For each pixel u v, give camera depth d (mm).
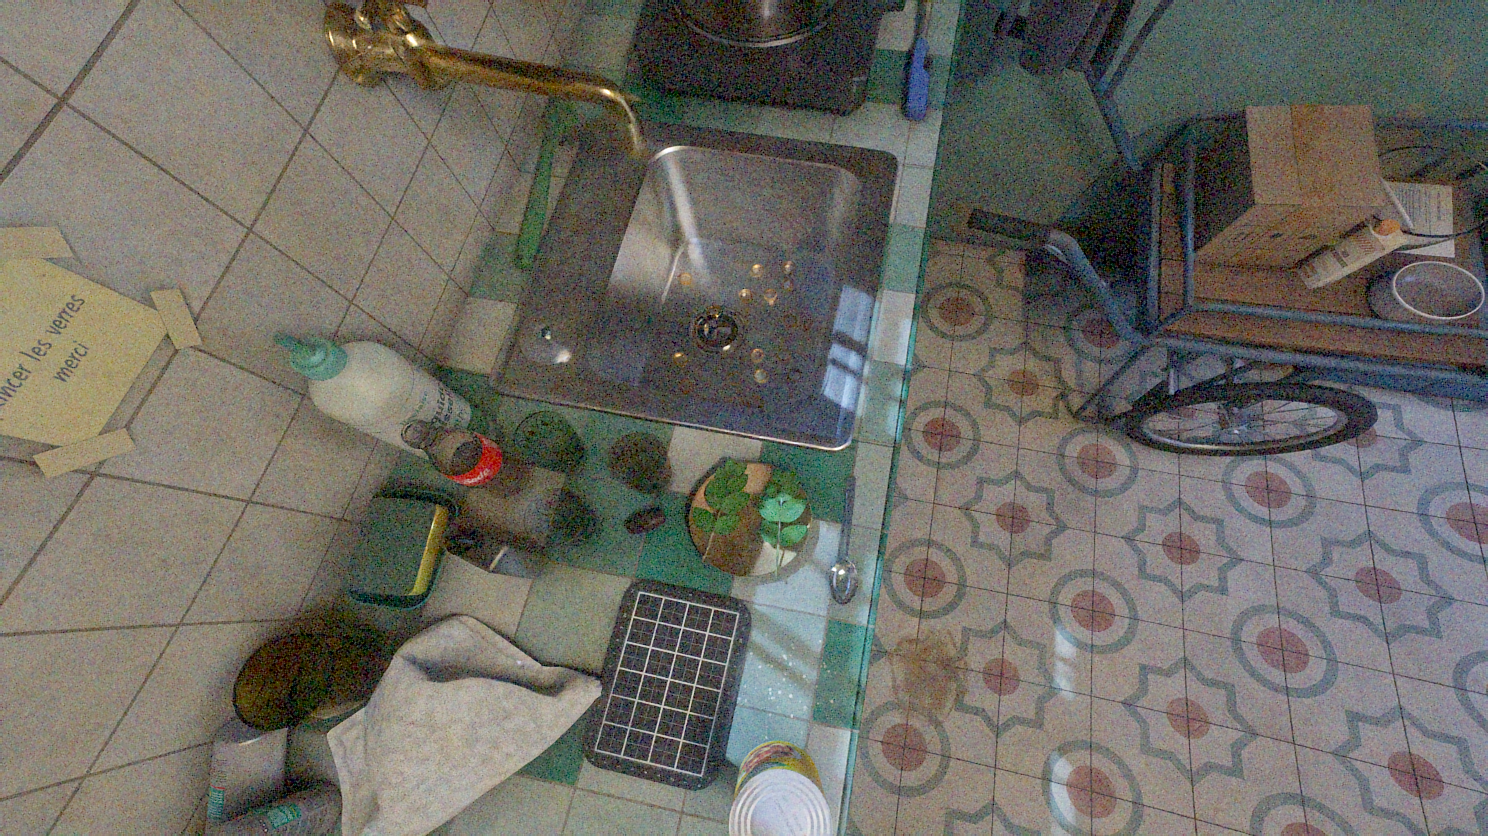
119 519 391
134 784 442
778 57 706
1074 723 1291
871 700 1316
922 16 791
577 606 571
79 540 375
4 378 329
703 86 742
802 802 424
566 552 588
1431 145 1216
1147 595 1371
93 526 379
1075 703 1303
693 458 615
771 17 725
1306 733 1278
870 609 563
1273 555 1394
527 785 522
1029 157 1372
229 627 478
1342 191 978
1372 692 1301
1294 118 1026
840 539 584
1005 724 1293
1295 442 1312
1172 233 1151
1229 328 1082
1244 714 1290
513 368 653
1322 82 1125
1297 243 1055
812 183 762
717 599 566
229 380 436
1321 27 1045
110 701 413
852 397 628
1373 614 1349
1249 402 1198
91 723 406
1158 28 1073
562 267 694
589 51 808
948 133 1350
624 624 561
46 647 374
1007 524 1434
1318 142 1008
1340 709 1291
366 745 491
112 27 350
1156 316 1100
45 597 367
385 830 474
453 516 595
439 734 482
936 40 795
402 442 516
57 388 348
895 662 1340
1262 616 1352
